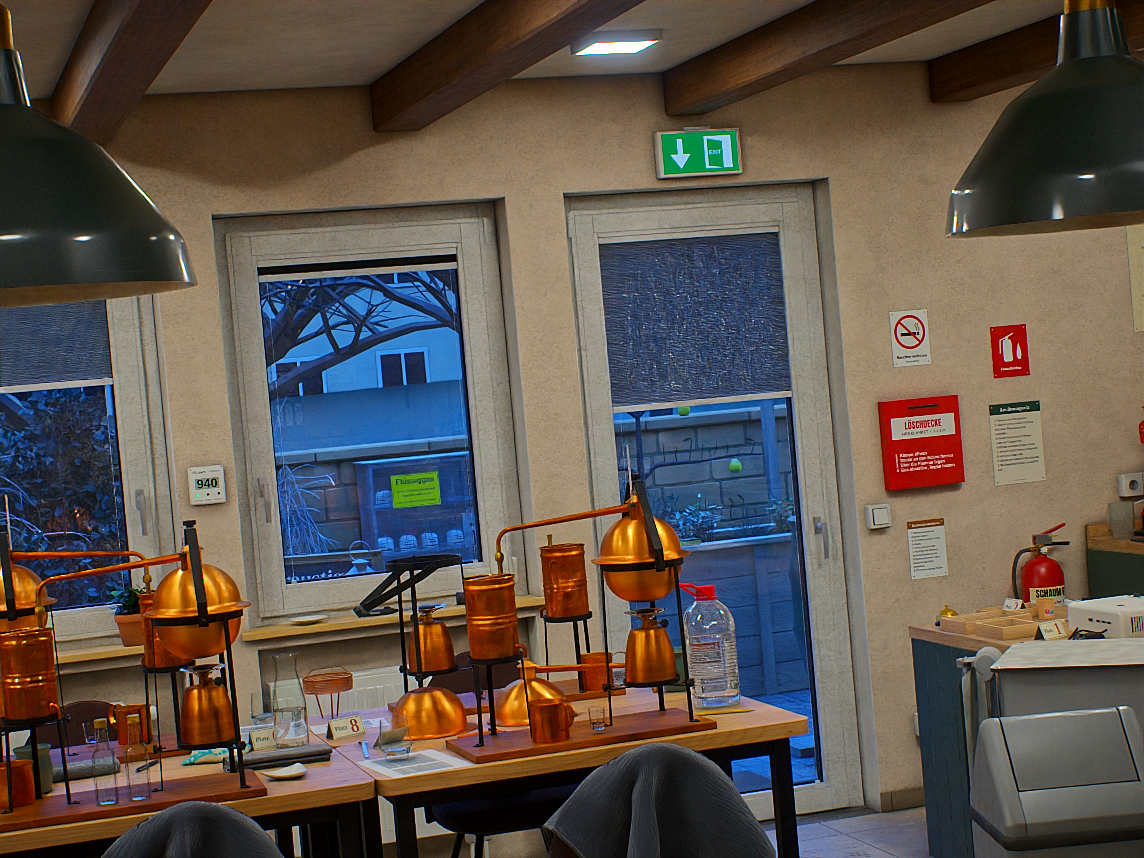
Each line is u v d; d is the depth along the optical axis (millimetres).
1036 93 1753
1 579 5631
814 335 7768
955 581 7784
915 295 7737
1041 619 6852
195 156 6950
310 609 7184
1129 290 8005
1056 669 5152
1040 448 7888
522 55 5682
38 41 5750
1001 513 7842
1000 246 7841
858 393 7667
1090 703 5148
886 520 7649
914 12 5621
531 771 5218
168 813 4410
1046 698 5183
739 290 7672
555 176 7322
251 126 7005
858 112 7668
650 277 7568
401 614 6157
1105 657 5228
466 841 7261
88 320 6976
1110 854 4514
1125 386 8000
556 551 6105
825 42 6152
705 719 5451
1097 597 7885
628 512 5585
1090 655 5279
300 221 7195
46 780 5333
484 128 7246
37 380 6928
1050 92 1739
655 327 7578
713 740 5363
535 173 7300
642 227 7545
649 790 4593
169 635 5066
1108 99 1709
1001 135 1757
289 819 5096
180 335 6935
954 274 7784
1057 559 7912
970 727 5341
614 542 5440
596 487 7492
